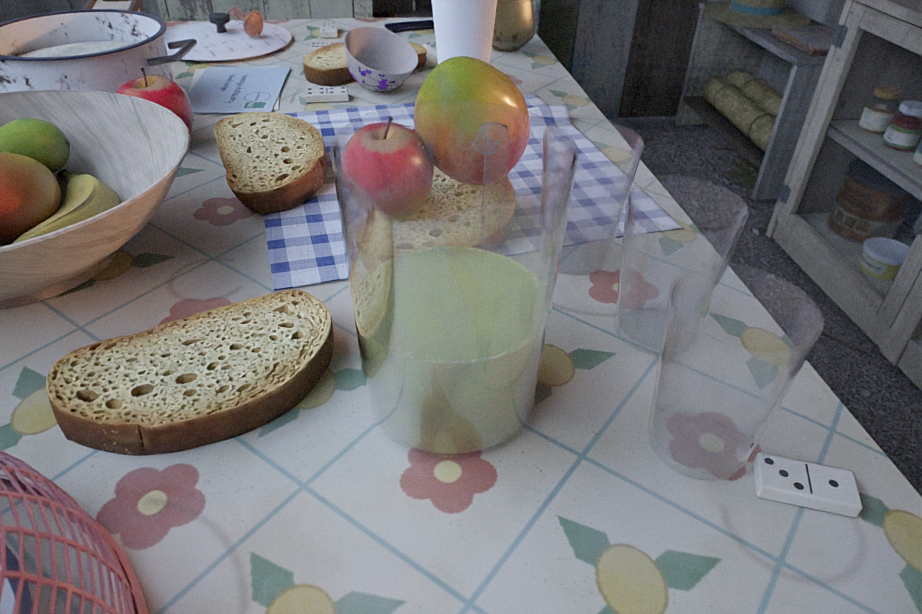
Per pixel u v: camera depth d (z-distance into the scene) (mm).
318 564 354
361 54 911
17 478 373
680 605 340
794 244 2026
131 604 318
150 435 396
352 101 876
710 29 2622
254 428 424
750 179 2462
